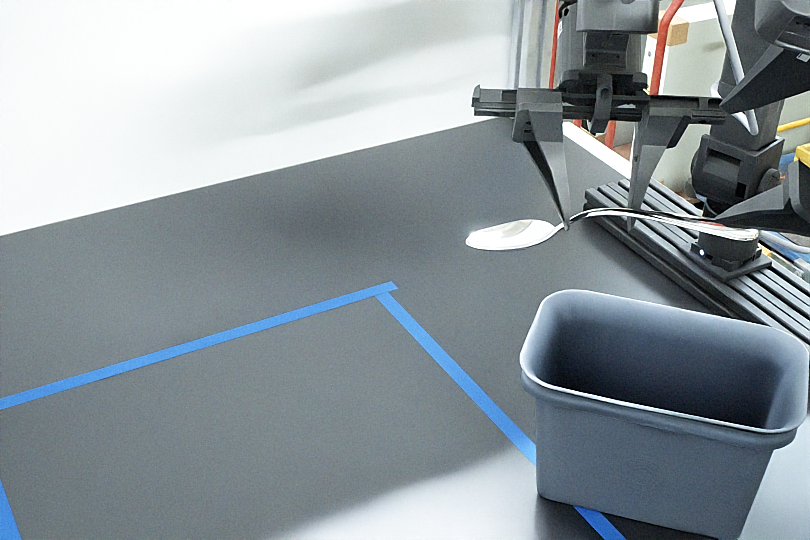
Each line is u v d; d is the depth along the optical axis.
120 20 1.190
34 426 0.984
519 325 1.122
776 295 1.126
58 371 1.048
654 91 2.547
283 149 1.375
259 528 0.889
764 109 1.032
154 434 0.978
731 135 1.062
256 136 1.347
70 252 1.219
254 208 1.304
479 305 1.150
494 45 1.454
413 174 1.379
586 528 0.895
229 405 1.013
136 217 1.283
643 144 0.736
